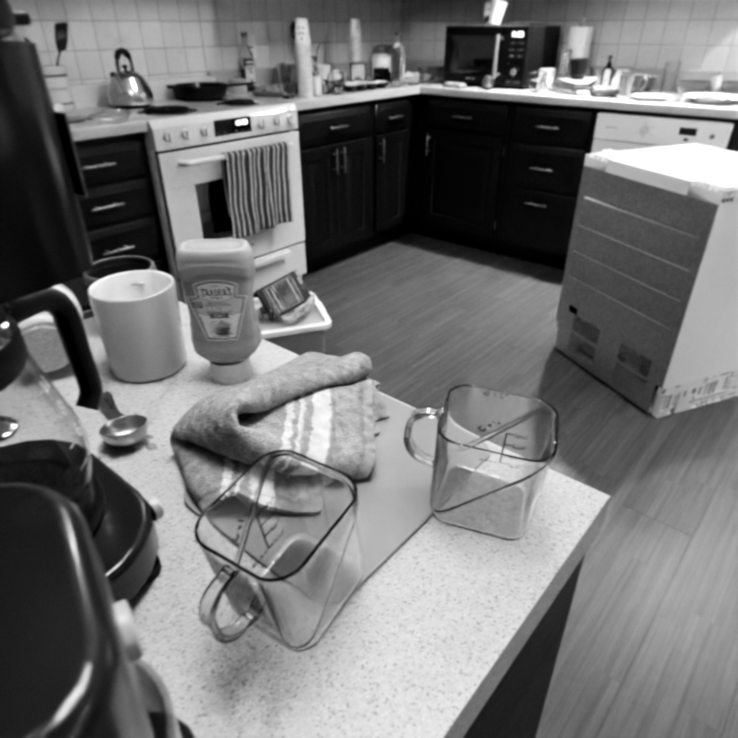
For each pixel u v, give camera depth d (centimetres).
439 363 246.3
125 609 19.3
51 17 241.8
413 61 402.1
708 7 290.2
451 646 35.5
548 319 282.6
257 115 256.6
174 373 63.0
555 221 319.9
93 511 39.0
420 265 345.3
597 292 224.5
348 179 321.3
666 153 215.0
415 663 34.6
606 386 230.7
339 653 35.1
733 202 172.6
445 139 343.0
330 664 34.5
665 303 195.6
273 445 44.3
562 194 313.5
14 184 24.1
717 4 287.6
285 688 33.3
